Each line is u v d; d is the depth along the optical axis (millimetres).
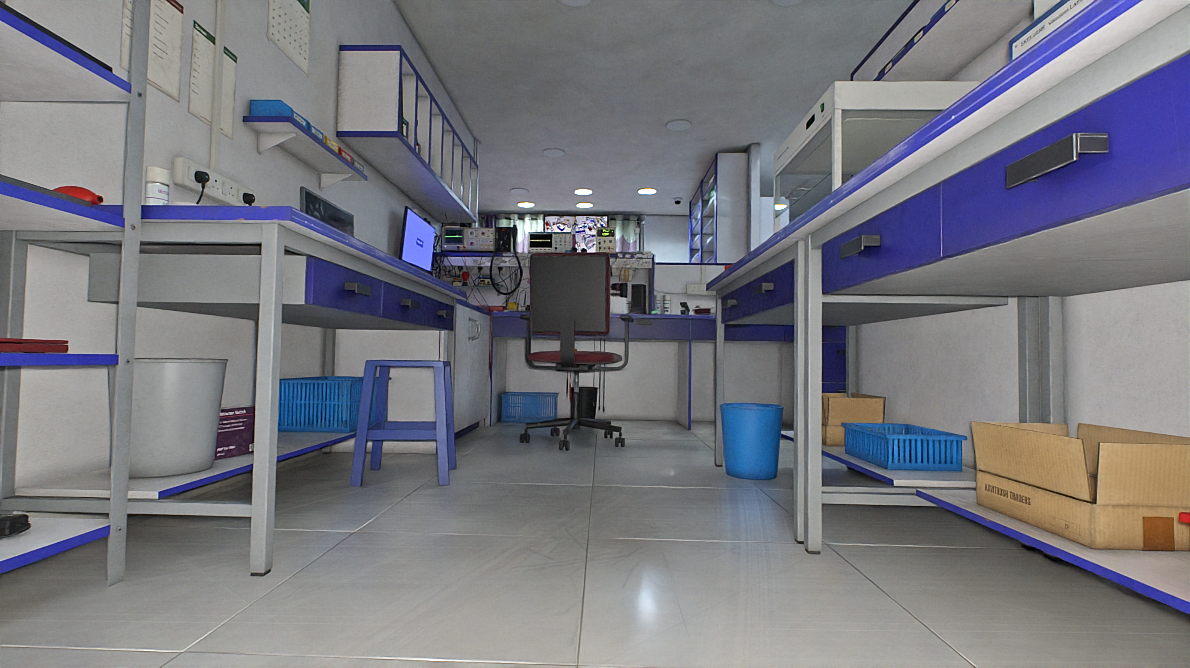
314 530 1468
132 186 1130
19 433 1256
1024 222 670
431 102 3203
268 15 2150
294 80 2337
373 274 1685
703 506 1772
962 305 1501
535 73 4251
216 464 1499
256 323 2107
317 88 2524
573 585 1137
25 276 1220
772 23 3574
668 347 4312
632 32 3698
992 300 1459
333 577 1157
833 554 1350
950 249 813
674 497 1884
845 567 1265
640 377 4309
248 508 1162
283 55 2255
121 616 972
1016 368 1508
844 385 3677
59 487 1219
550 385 4328
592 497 1867
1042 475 1021
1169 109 500
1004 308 1557
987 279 1042
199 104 1793
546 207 8016
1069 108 609
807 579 1191
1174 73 496
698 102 4683
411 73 2924
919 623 997
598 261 2822
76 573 1156
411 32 3720
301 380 2157
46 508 1174
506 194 7411
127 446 1128
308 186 2460
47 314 1315
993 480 1152
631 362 4316
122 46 1505
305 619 972
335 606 1024
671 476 2222
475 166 4332
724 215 5640
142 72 1150
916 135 828
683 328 3722
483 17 3561
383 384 2232
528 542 1398
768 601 1078
